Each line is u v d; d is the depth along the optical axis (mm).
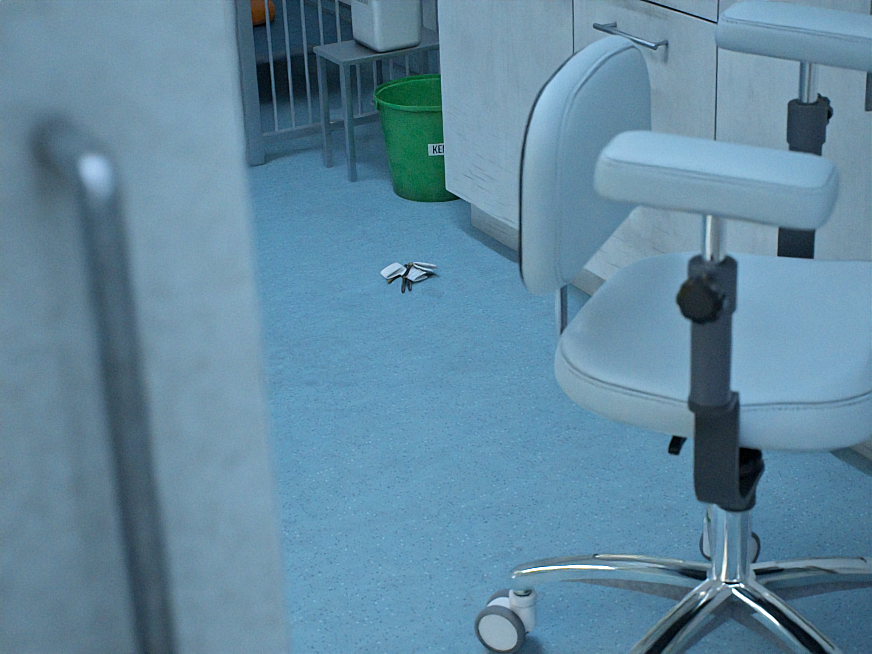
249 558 757
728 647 2413
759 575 2241
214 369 716
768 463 2892
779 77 2763
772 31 2189
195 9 658
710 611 2183
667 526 2719
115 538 720
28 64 634
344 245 3905
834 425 1874
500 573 2614
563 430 3033
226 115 679
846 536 2669
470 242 3889
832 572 2259
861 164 2636
